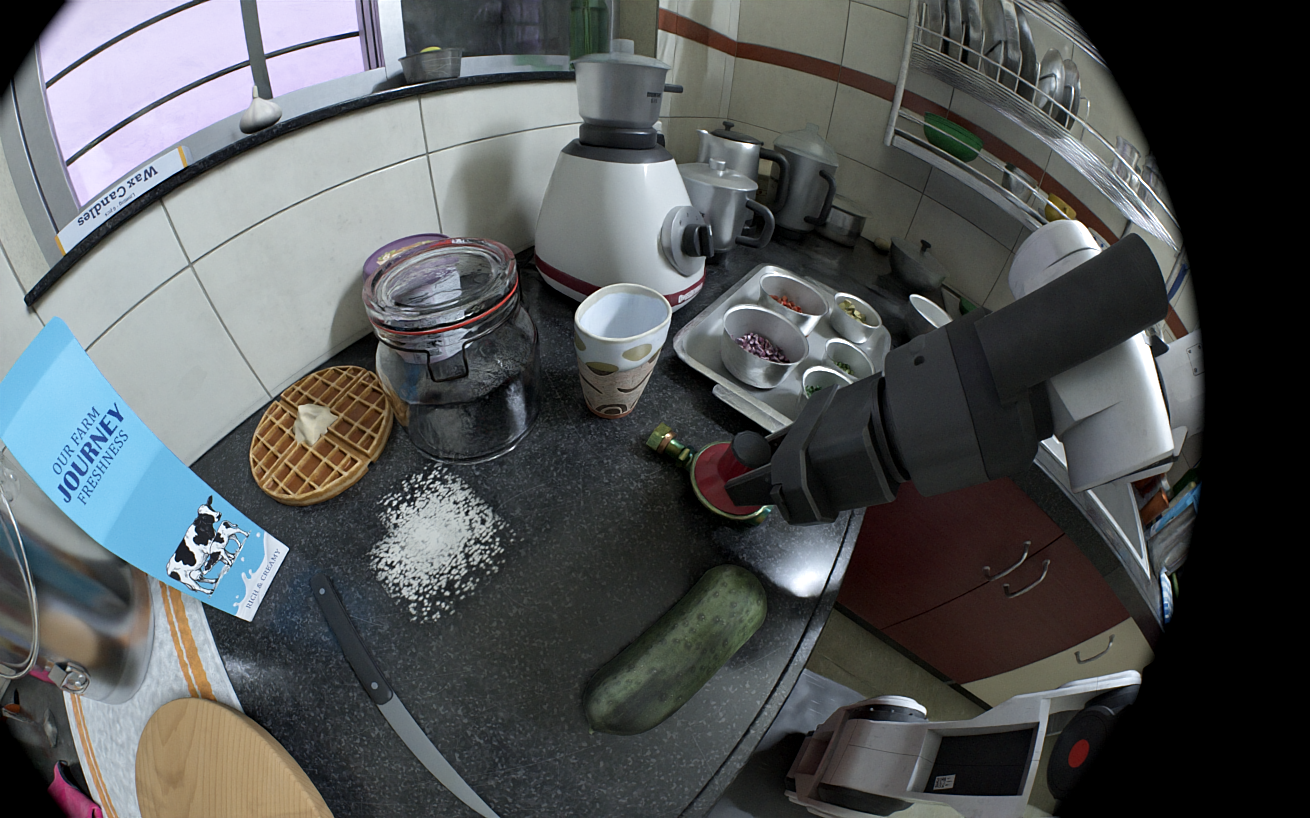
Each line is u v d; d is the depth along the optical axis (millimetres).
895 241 585
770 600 242
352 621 233
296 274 338
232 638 203
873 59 442
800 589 244
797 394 381
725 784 154
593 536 286
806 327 417
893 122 394
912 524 563
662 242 385
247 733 129
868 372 366
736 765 162
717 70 673
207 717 126
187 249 223
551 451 339
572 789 161
